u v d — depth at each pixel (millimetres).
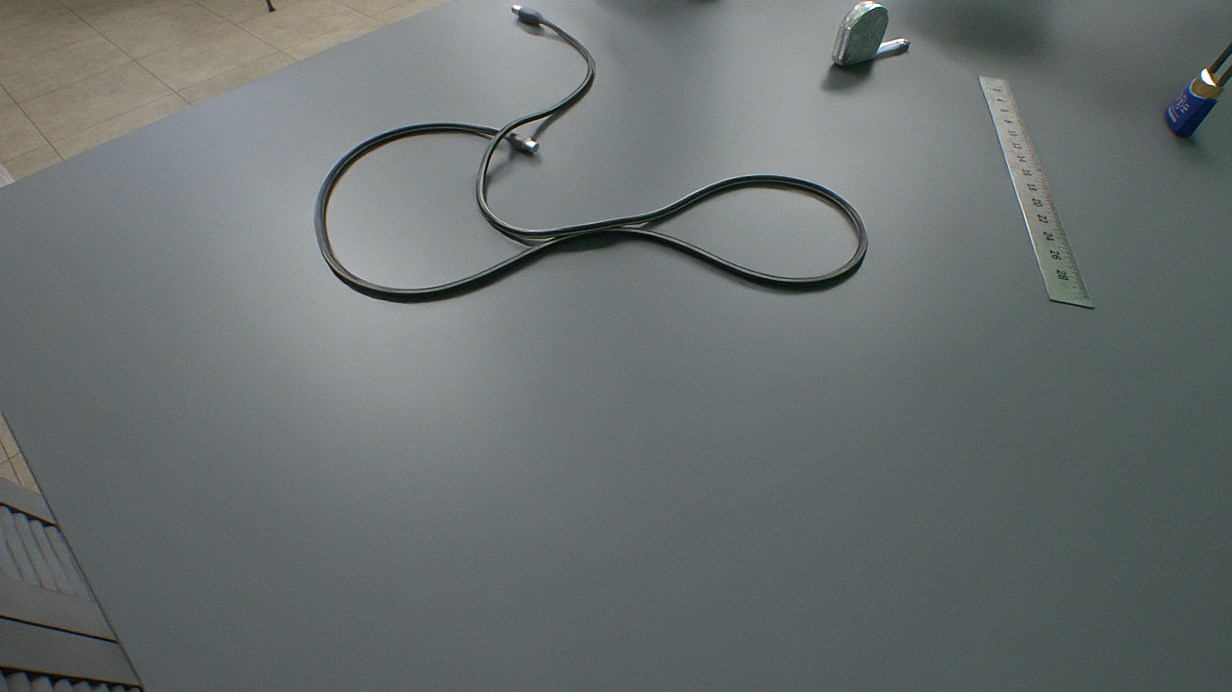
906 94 499
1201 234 382
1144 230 383
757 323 324
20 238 366
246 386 292
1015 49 568
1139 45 586
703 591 231
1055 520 250
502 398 290
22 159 1755
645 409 286
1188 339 320
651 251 361
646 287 341
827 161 429
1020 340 318
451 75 511
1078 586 231
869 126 463
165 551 236
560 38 562
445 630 220
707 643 218
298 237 367
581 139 443
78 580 679
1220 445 275
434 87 496
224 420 278
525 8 579
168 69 2152
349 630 219
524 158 426
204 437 272
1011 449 273
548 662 213
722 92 494
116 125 1885
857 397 292
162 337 312
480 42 556
